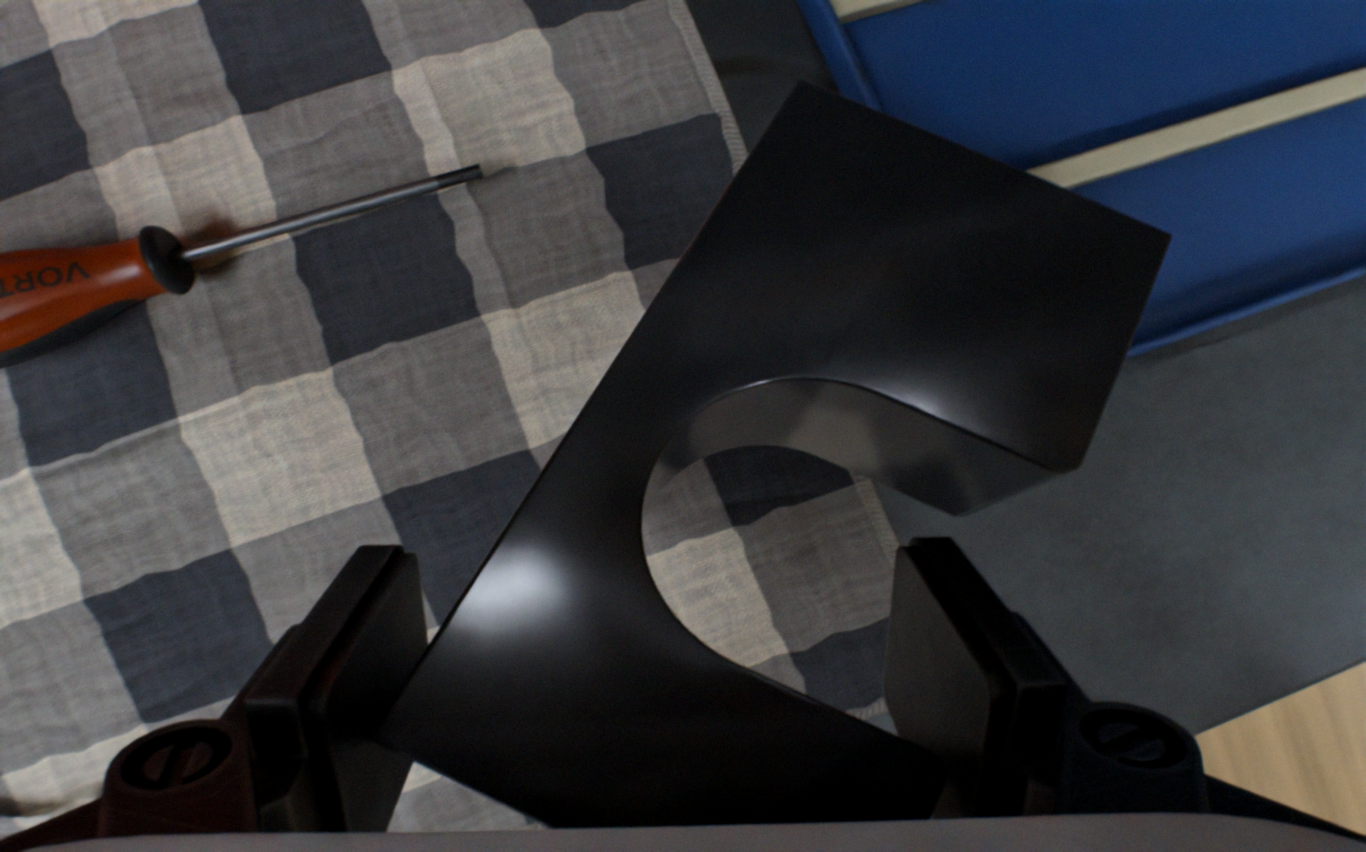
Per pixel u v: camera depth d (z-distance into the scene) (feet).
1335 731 1.171
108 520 0.664
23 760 0.648
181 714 0.659
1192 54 0.735
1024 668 0.291
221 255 0.680
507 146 0.700
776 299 0.390
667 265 0.697
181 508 0.668
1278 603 0.721
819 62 0.724
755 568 0.692
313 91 0.694
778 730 0.331
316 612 0.329
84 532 0.662
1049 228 0.411
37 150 0.677
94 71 0.683
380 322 0.683
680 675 0.335
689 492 0.691
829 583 0.695
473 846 0.167
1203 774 0.248
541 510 0.352
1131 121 0.728
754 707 0.333
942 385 0.381
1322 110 0.740
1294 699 1.170
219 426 0.665
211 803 0.238
